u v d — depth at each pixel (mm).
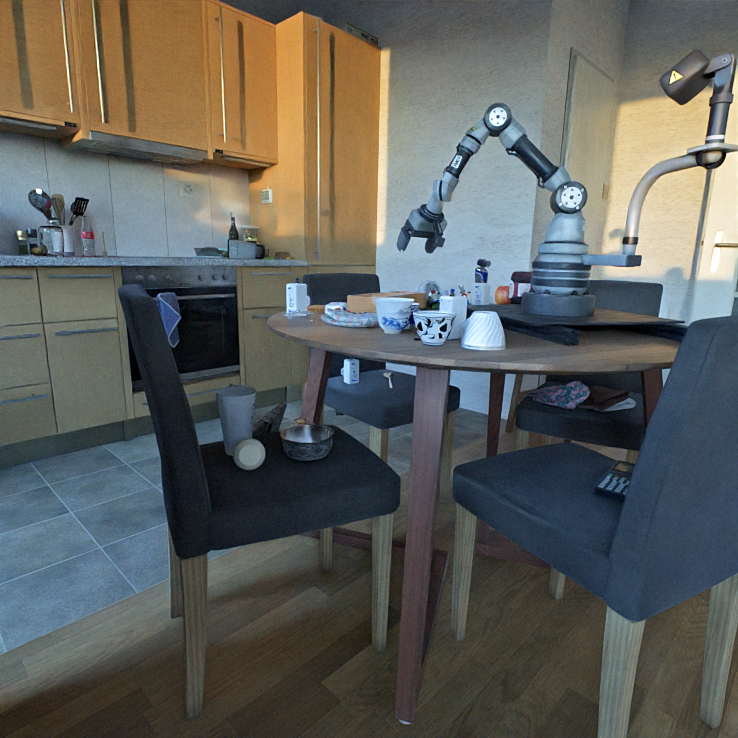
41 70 2108
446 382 951
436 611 1273
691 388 655
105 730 961
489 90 2686
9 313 1973
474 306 1356
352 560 1528
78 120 2239
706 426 686
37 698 1025
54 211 2429
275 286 2877
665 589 781
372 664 1137
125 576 1425
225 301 2660
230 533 929
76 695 1035
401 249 1331
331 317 1225
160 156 2703
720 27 2764
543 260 1198
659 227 3127
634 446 1469
